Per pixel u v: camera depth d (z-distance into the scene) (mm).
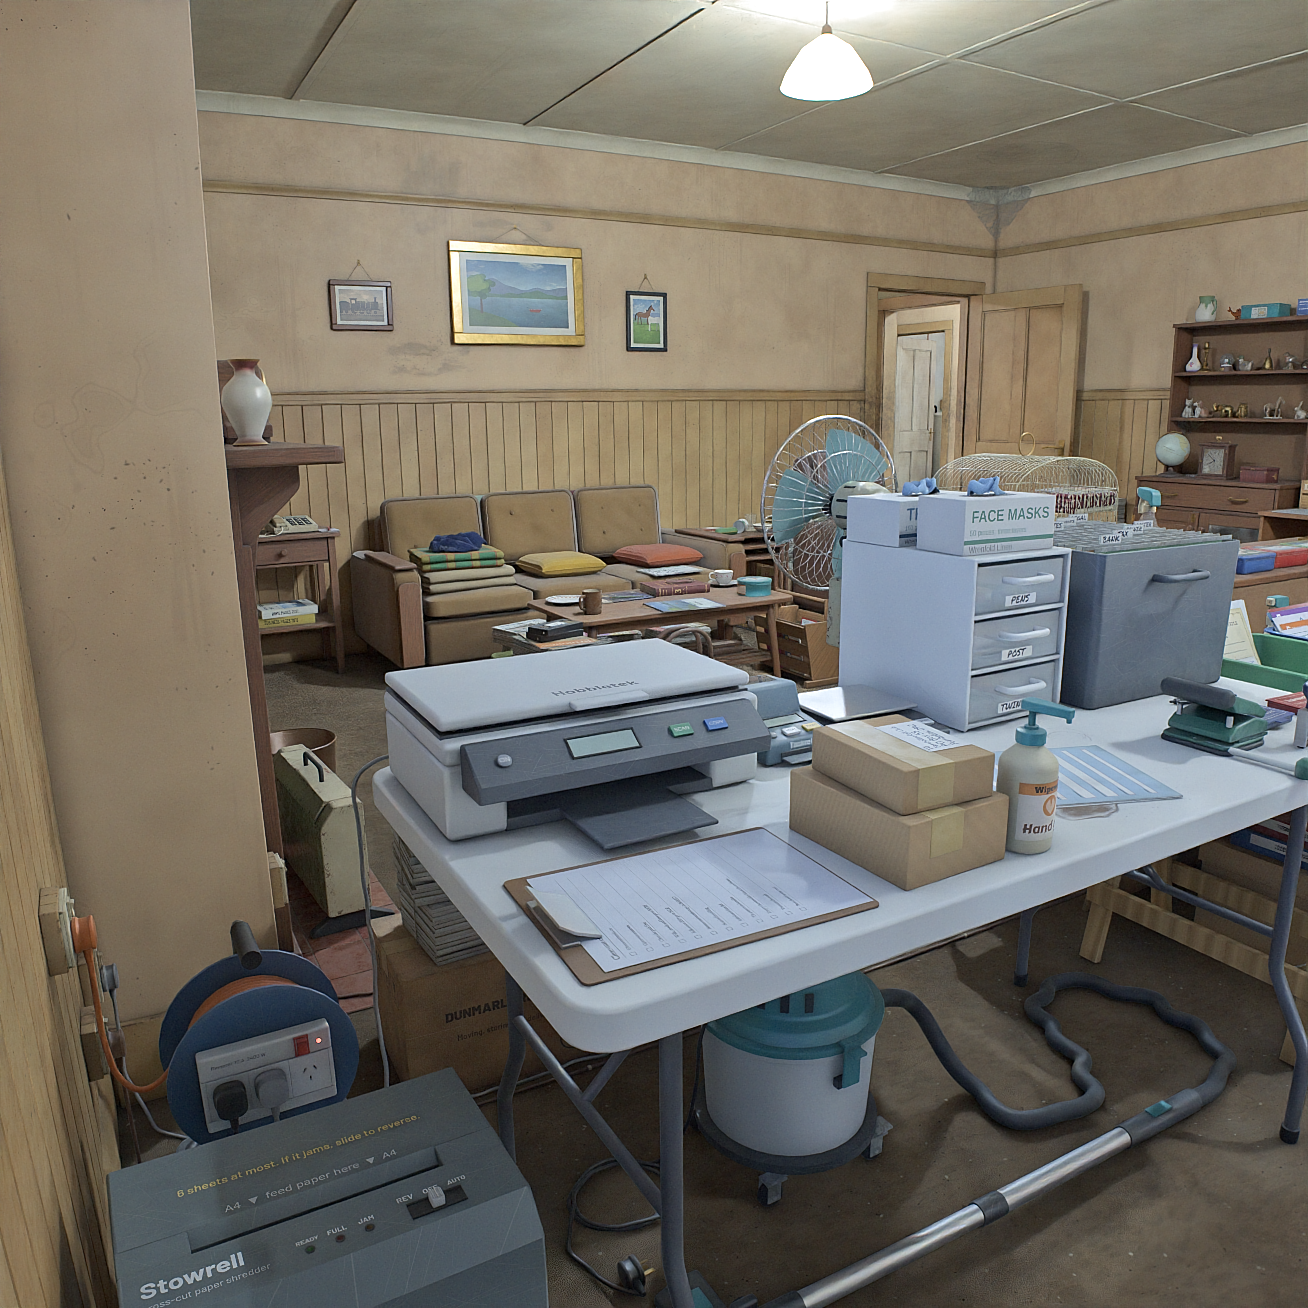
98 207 1546
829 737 1163
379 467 5320
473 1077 1884
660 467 6136
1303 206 5243
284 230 4874
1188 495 5628
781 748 1429
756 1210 1582
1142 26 3865
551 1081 1903
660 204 5810
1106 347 6450
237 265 4804
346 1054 1378
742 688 1357
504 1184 919
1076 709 1683
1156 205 6003
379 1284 834
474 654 4841
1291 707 1629
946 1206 1578
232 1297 791
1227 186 5602
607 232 5688
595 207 5624
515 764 1152
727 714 1296
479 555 4855
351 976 2271
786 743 1433
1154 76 4461
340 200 4971
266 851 1880
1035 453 6806
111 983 1688
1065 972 2249
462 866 1126
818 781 1161
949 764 1068
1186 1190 1587
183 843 1803
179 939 1831
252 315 4882
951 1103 1824
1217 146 5569
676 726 1252
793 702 1524
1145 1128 1684
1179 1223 1520
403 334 5255
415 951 1882
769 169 6096
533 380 5651
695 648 4674
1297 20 3730
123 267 1581
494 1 3647
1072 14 3766
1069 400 6525
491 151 5283
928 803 1066
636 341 5899
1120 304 6317
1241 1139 1697
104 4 1491
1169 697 1744
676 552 5489
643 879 1081
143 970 1809
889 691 1699
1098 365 6521
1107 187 6275
